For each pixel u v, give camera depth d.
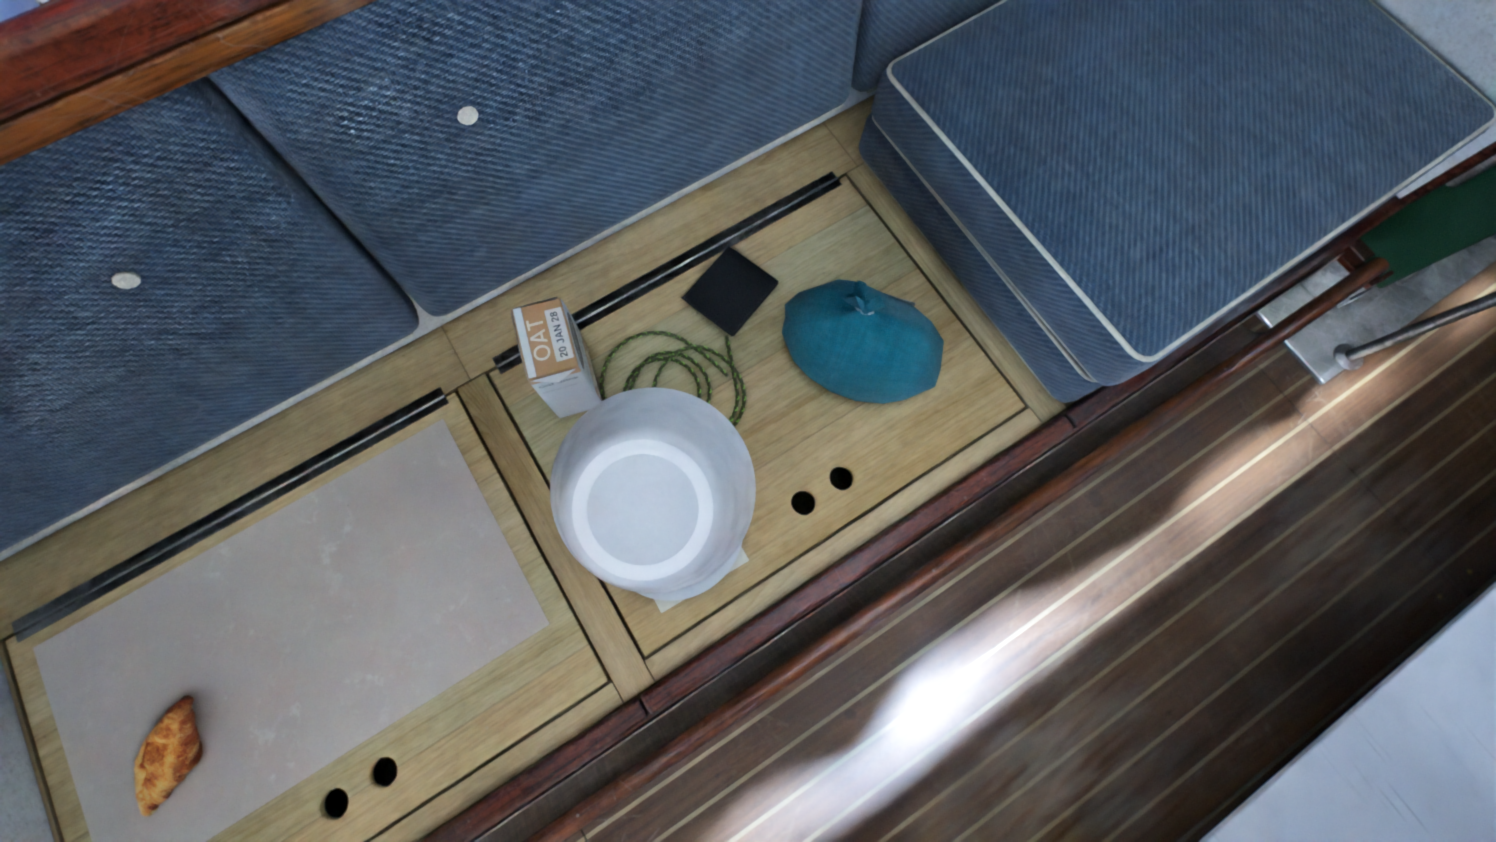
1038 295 0.857
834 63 0.880
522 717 0.835
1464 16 0.871
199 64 0.378
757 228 1.039
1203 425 1.327
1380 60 0.897
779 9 0.759
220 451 0.929
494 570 0.885
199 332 0.680
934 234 0.995
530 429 0.943
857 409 0.956
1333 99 0.878
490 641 0.860
